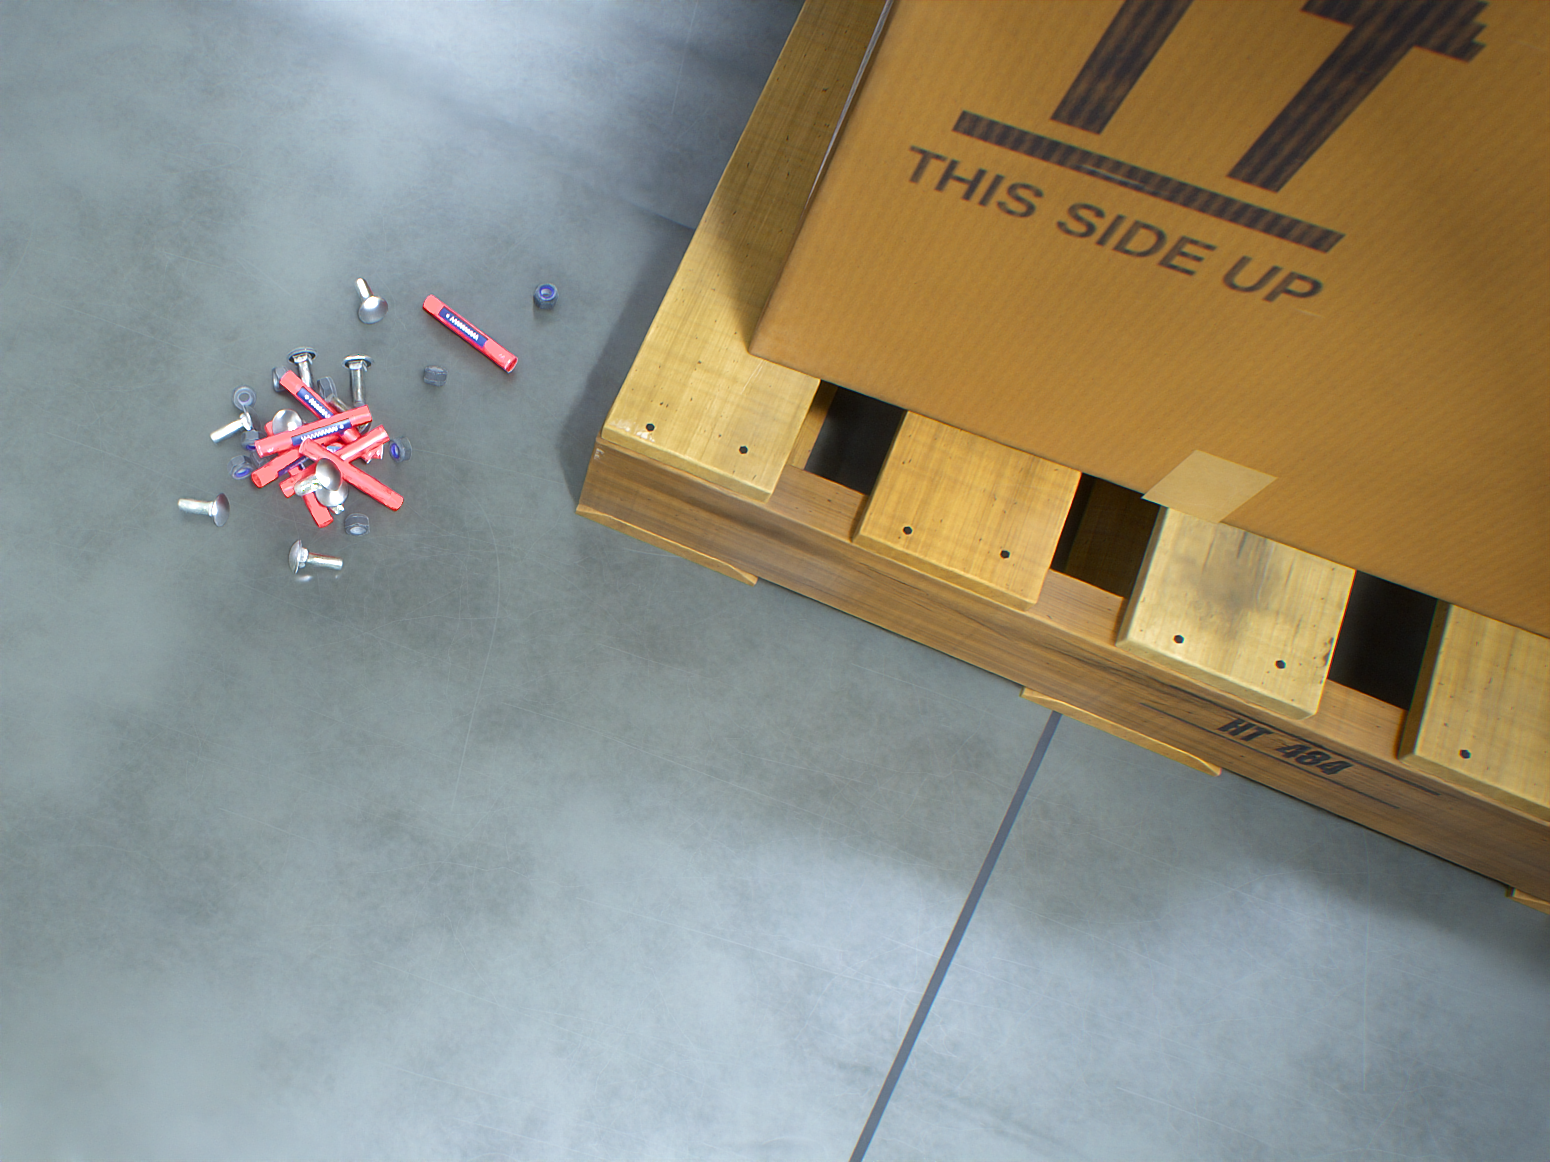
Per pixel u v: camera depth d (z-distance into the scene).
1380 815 0.846
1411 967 0.857
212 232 1.015
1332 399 0.689
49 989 0.847
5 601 0.924
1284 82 0.546
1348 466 0.727
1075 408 0.771
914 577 0.830
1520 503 0.703
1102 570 0.920
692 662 0.915
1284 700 0.782
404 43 1.069
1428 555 0.766
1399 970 0.856
